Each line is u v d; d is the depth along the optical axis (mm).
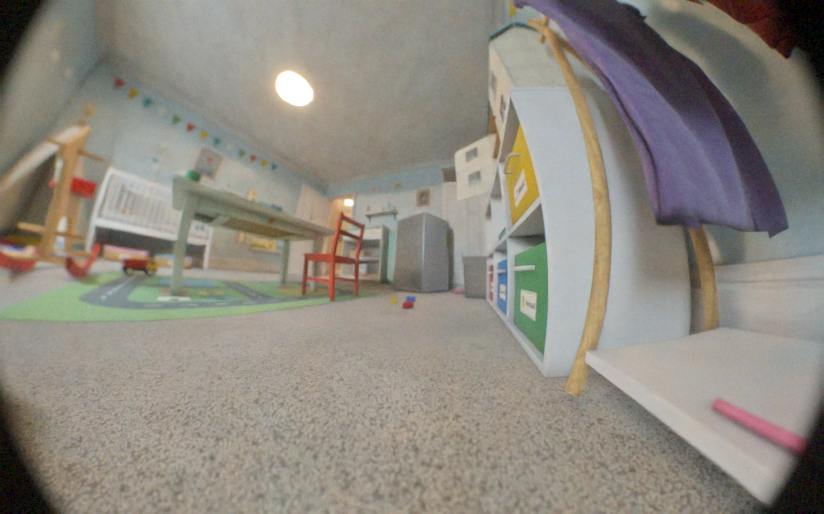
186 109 1001
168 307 254
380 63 1282
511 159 491
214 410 91
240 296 619
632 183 193
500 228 920
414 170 3189
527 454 90
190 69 652
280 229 897
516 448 101
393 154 2923
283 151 2589
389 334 476
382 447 116
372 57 1208
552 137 272
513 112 386
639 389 59
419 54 1182
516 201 492
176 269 368
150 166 785
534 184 336
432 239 1743
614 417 87
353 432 131
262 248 2499
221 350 205
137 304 177
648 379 59
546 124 279
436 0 668
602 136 225
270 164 2549
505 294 661
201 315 304
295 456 85
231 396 123
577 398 144
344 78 1424
